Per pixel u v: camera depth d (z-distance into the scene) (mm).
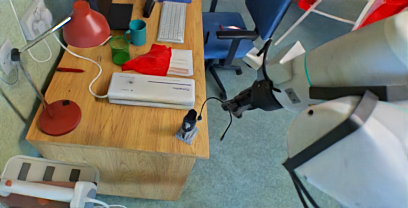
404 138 218
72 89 937
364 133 208
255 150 1575
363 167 209
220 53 1493
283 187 1423
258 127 1684
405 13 288
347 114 221
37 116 855
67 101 869
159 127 846
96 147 802
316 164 246
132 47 1100
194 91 873
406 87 261
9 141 792
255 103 476
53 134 799
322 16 2607
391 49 271
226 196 1388
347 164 218
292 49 410
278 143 1611
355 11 2713
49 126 812
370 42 286
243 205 1357
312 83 357
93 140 806
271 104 450
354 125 211
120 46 1101
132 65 1010
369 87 269
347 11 2708
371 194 208
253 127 1683
